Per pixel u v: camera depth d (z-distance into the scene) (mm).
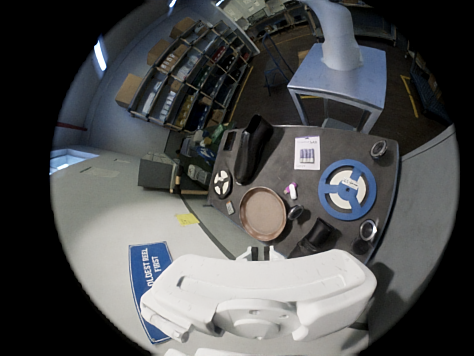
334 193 249
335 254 75
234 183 506
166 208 405
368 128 256
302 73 312
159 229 264
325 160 285
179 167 526
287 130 376
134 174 579
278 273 71
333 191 252
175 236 274
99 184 219
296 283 55
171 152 1879
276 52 1736
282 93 1499
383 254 129
